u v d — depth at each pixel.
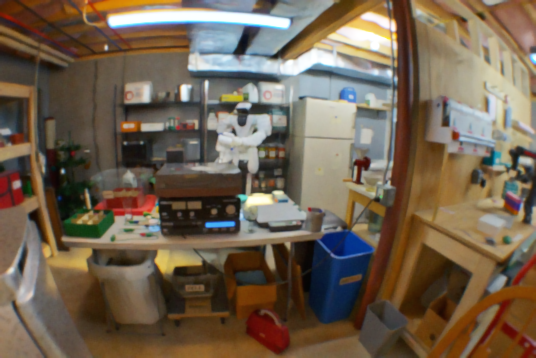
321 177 2.818
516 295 0.279
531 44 0.882
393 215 1.137
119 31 2.009
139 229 1.244
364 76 3.113
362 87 3.441
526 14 0.630
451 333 0.418
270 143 3.343
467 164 1.203
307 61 2.709
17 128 1.871
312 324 1.441
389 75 2.981
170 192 1.123
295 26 1.663
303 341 1.290
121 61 2.642
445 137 0.910
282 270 1.842
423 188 1.128
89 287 1.596
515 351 0.331
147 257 1.266
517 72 1.313
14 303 0.379
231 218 1.272
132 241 1.100
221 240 1.188
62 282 1.557
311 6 1.284
